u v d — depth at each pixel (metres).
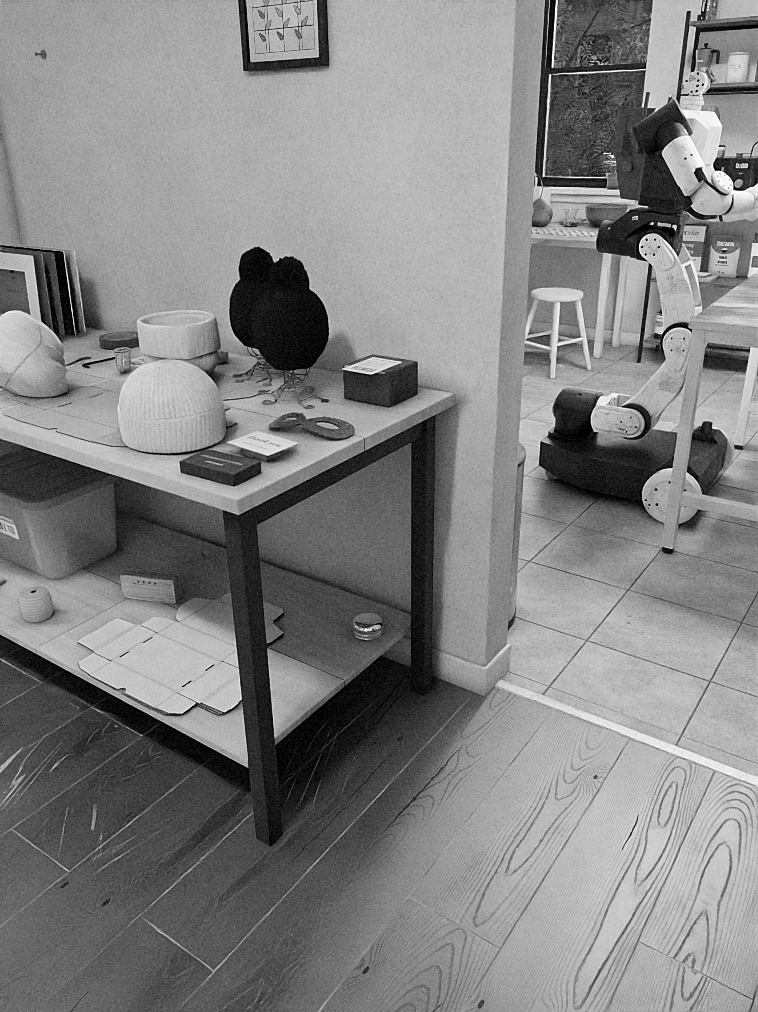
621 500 3.136
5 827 1.691
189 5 1.857
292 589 2.164
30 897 1.534
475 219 1.638
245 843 1.645
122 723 1.986
